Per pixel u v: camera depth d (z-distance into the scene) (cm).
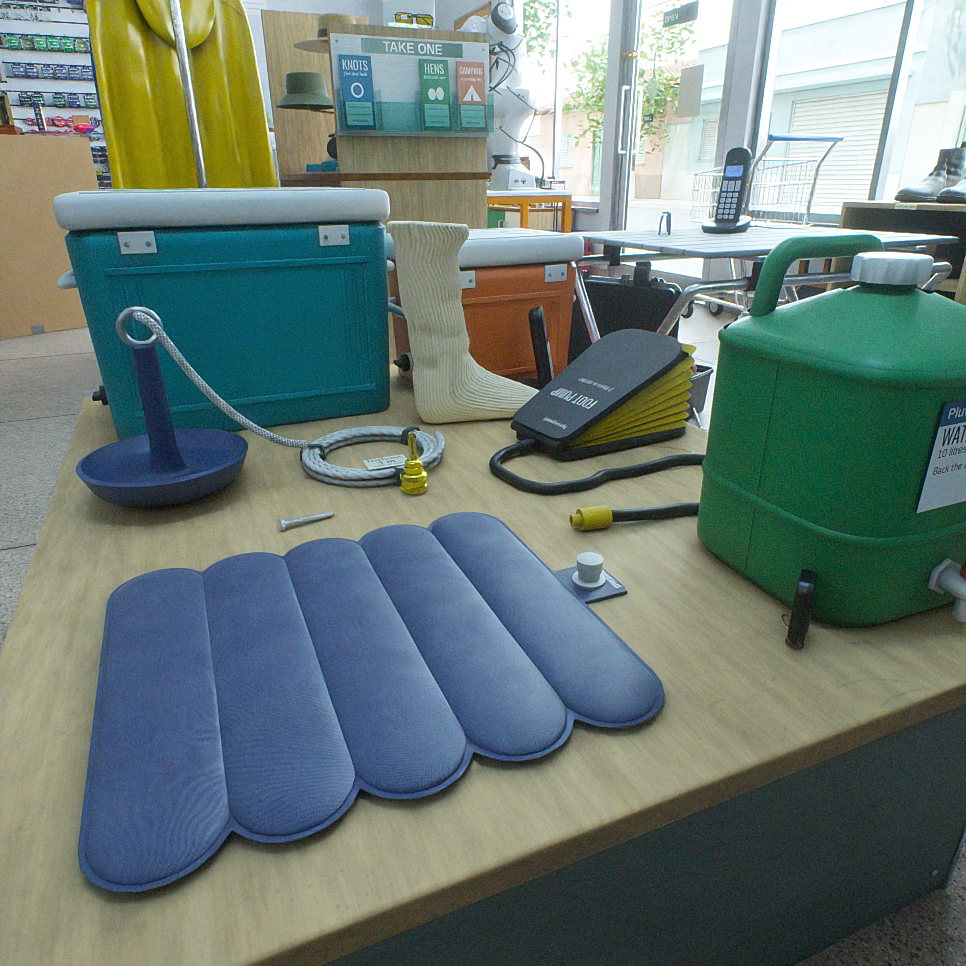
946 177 263.4
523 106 286.2
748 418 63.3
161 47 211.2
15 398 254.9
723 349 65.8
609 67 467.2
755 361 61.4
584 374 104.7
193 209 95.3
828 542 58.2
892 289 58.8
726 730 50.0
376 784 44.6
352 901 38.4
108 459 88.5
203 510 83.7
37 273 353.4
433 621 59.9
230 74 229.7
